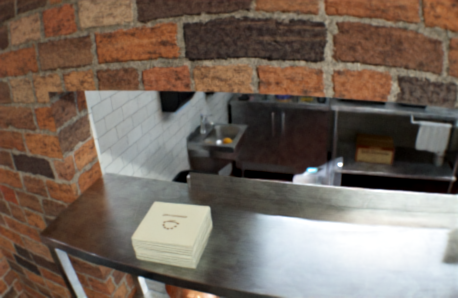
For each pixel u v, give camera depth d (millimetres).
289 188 811
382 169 3233
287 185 809
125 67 659
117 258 668
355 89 548
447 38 459
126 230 753
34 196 950
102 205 846
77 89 719
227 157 2503
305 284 585
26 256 1168
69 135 845
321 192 791
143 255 659
